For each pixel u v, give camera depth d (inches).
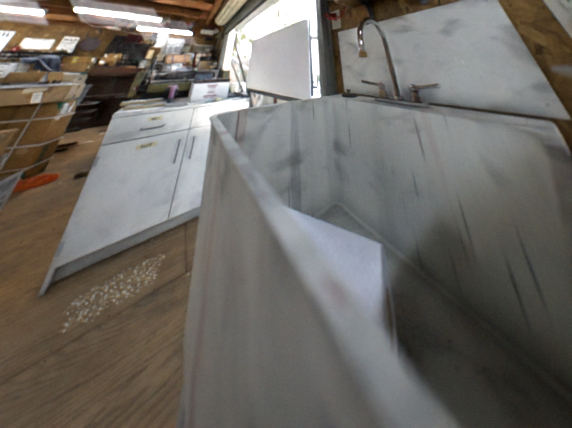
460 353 9.60
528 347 9.38
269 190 6.10
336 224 17.72
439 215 13.54
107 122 125.34
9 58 118.37
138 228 37.11
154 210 39.26
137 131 42.01
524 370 9.02
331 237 11.53
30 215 46.15
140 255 35.47
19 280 31.57
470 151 13.21
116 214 36.10
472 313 11.05
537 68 14.23
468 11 18.76
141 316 26.58
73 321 26.19
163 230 40.64
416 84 21.19
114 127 40.09
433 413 2.12
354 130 21.66
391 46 24.98
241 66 173.26
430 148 15.18
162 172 42.06
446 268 12.48
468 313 11.11
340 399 2.74
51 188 56.95
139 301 28.33
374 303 8.80
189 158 44.97
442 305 11.54
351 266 10.05
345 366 2.77
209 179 12.51
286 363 3.76
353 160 20.61
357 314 2.98
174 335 24.59
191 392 8.06
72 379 21.21
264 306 4.73
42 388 20.64
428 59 20.78
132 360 22.52
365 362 2.49
